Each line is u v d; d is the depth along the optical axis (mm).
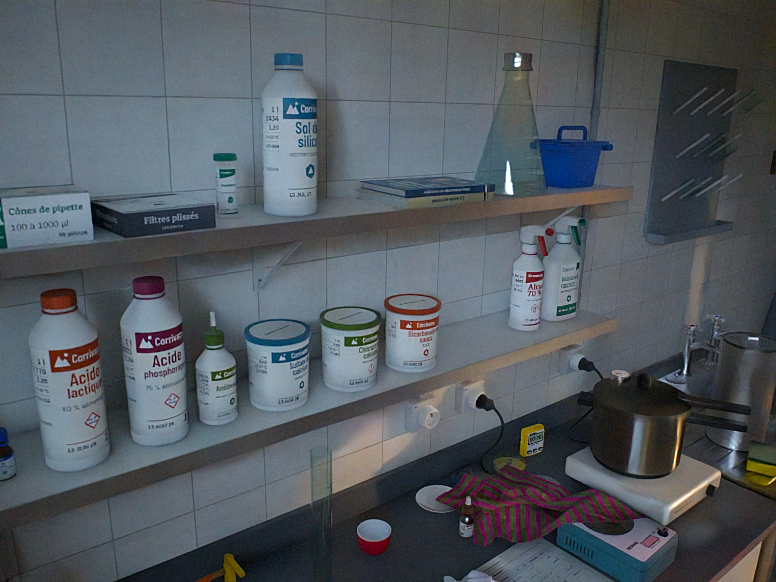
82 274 1000
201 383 1011
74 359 850
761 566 1621
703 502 1540
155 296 925
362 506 1473
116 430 1005
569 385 1931
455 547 1368
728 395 1894
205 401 1016
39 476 875
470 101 1423
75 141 951
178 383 956
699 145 2069
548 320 1567
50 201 795
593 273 1875
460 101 1405
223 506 1261
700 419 1512
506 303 1659
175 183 1059
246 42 1079
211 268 1133
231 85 1080
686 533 1424
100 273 1017
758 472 1676
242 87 1092
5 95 882
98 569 1127
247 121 1112
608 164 1799
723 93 2093
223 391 1015
